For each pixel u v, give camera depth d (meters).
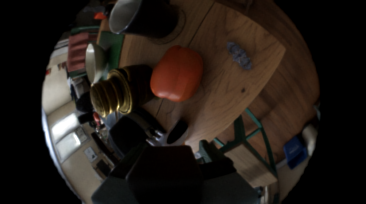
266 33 0.084
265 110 0.725
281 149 0.732
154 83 0.126
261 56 0.108
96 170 1.552
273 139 0.765
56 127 1.239
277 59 0.094
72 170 0.948
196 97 0.190
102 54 0.205
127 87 0.145
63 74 1.461
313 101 0.317
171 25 0.126
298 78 0.411
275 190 0.448
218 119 0.189
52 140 0.826
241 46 0.117
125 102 0.164
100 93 0.113
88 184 1.052
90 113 1.440
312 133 0.278
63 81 1.581
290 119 0.587
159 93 0.132
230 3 0.435
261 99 0.712
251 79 0.132
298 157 0.447
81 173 1.133
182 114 0.221
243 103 0.155
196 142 0.241
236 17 0.095
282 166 0.677
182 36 0.149
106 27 0.206
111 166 1.837
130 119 0.268
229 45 0.121
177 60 0.106
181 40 0.153
